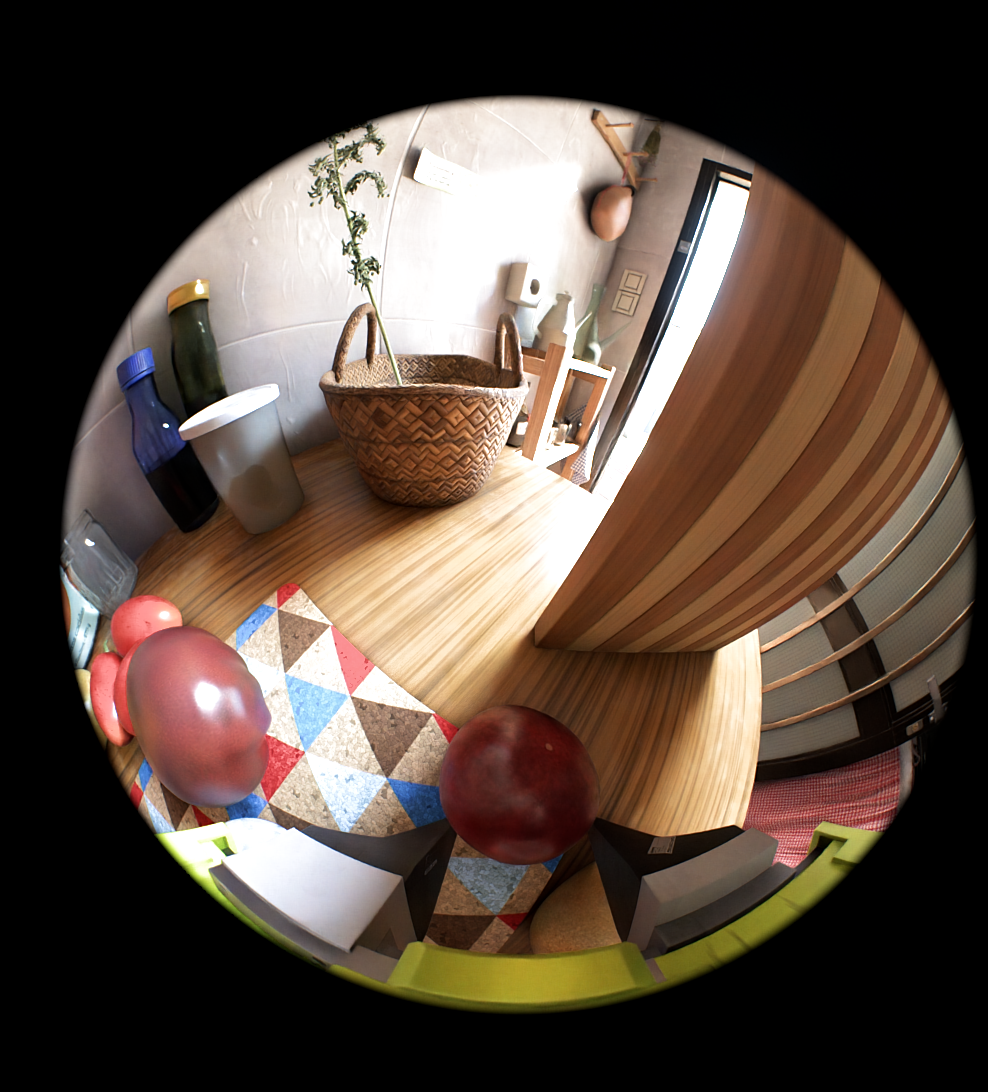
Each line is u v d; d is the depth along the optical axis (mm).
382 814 65
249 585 117
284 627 109
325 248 81
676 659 162
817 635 387
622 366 647
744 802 78
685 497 56
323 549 158
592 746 112
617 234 255
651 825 77
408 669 122
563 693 133
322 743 78
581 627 122
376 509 200
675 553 73
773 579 84
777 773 320
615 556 76
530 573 191
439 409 123
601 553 82
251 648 91
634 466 66
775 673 506
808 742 281
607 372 560
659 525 64
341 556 159
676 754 110
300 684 93
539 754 65
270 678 87
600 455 908
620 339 589
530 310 395
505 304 340
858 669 208
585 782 60
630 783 97
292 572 137
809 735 290
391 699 106
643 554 75
